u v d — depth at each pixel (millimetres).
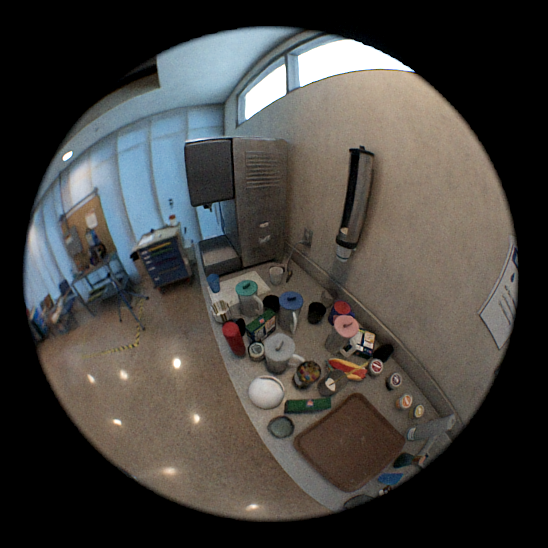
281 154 667
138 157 1176
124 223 1600
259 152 612
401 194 340
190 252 2018
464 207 140
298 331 671
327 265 820
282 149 650
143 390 907
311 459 224
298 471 188
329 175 586
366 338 572
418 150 199
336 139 452
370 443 221
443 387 205
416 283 382
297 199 861
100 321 1419
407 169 275
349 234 518
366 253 567
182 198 1955
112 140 677
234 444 693
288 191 909
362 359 530
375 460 139
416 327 394
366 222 519
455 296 231
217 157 548
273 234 961
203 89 707
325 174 604
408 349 429
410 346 420
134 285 2177
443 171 159
